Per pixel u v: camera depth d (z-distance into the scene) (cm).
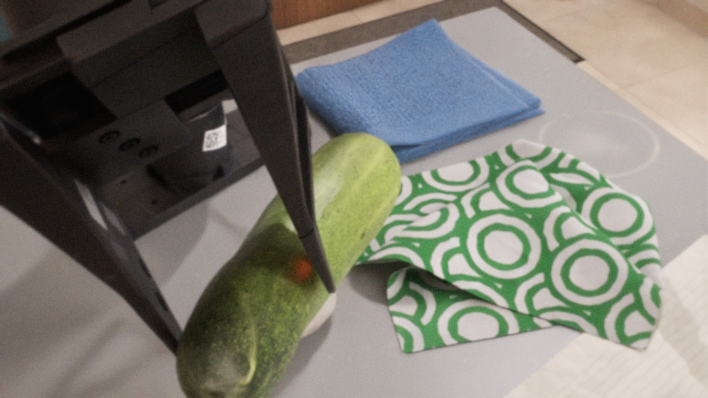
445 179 79.4
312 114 87.7
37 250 74.3
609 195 74.0
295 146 35.0
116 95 33.7
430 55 92.9
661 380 62.4
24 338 67.1
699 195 77.0
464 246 70.5
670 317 66.7
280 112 34.2
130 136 37.1
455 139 83.5
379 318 67.5
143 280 36.8
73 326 67.9
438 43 94.0
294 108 38.0
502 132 84.6
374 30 286.6
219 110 77.0
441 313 67.6
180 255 73.3
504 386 62.5
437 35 94.6
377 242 73.6
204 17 30.8
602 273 68.8
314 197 39.6
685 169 79.7
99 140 36.1
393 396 62.1
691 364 63.3
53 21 30.8
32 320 68.4
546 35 281.2
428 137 82.2
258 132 34.3
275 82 33.4
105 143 36.6
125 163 39.1
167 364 64.8
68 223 33.6
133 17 31.0
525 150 80.0
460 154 82.2
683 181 78.4
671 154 81.3
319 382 63.2
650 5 294.9
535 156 79.4
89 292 70.5
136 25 30.7
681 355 64.0
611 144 82.7
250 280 36.8
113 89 33.2
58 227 33.5
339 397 62.2
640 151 81.8
